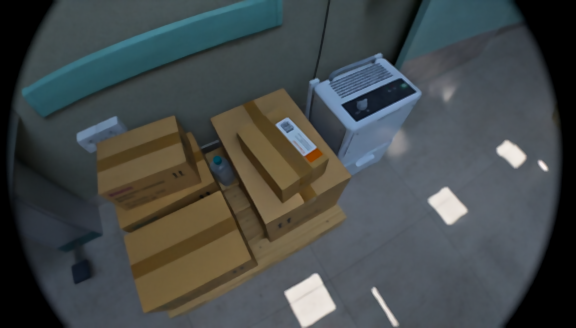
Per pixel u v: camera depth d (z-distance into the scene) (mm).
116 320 916
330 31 1042
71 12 522
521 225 1109
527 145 1362
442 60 1492
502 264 1019
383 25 1173
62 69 608
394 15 1150
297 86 1232
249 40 885
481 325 890
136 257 729
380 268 1037
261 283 1011
